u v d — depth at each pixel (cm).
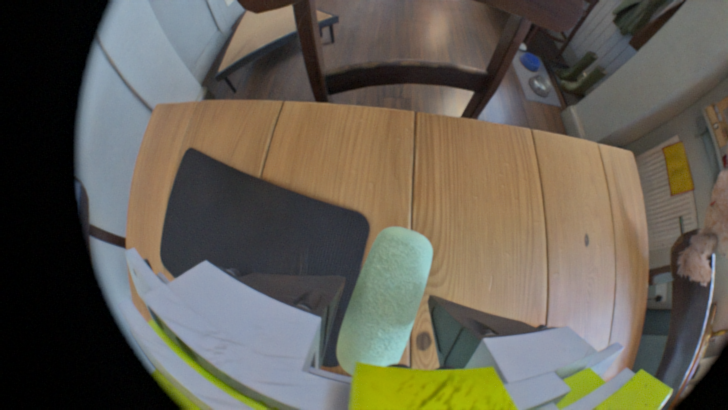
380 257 9.7
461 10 164.7
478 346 5.0
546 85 143.5
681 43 41.4
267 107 18.6
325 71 34.0
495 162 21.8
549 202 21.5
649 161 91.4
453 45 140.7
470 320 7.3
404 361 12.8
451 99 120.6
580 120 121.9
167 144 13.4
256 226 14.1
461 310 8.5
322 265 14.5
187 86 62.1
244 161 16.1
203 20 71.4
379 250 10.0
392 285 8.8
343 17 132.1
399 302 8.5
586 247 20.3
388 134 20.5
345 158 18.7
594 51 138.9
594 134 110.4
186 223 11.6
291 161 17.4
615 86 91.2
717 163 40.3
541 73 152.9
